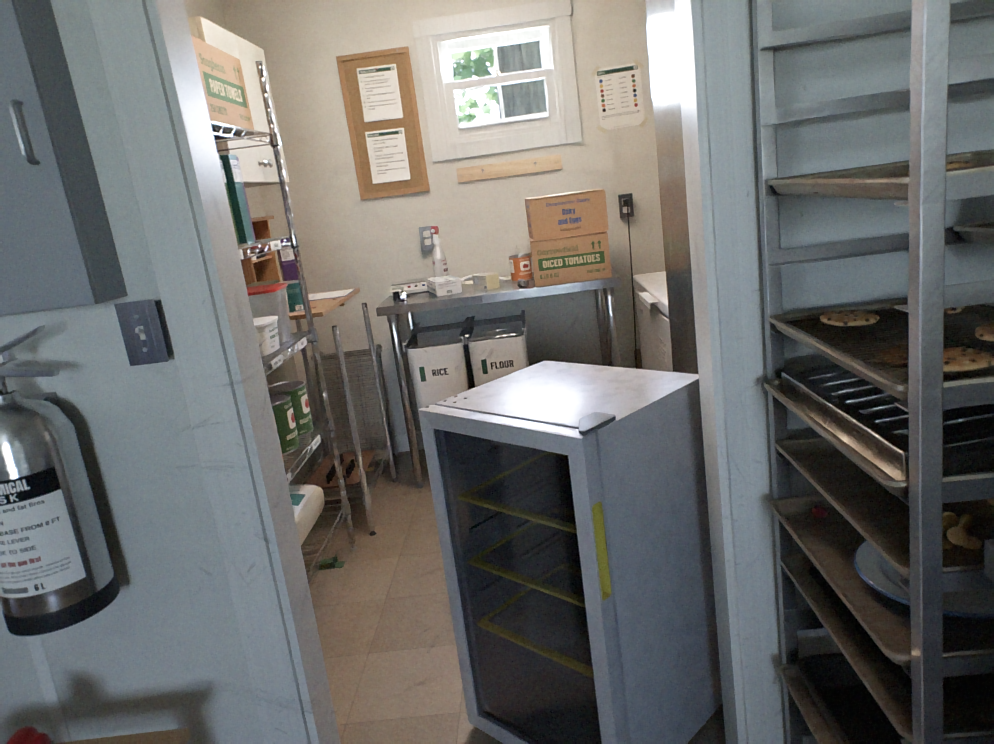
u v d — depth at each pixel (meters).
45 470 1.291
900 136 1.279
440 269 3.693
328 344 3.958
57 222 1.247
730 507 1.443
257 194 3.729
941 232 0.770
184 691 1.573
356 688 2.147
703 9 1.224
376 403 3.892
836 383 1.174
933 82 0.736
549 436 1.454
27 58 1.180
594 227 3.277
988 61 0.753
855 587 1.112
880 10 1.233
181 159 1.309
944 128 0.746
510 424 1.533
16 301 1.280
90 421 1.435
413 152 3.704
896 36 1.242
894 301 1.270
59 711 1.584
